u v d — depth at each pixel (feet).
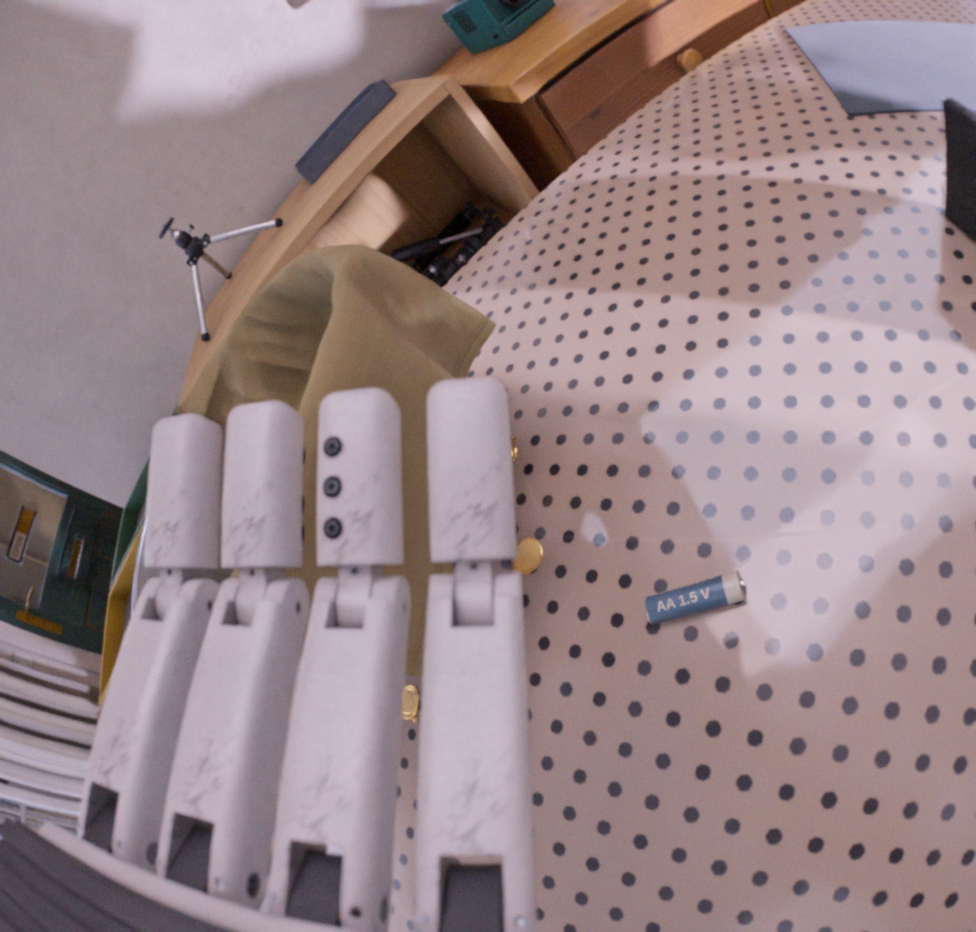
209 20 1.516
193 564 0.247
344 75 2.126
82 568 5.467
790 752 0.540
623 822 0.640
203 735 0.183
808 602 0.604
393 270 0.662
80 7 0.941
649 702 0.698
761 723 0.582
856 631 0.544
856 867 0.405
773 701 0.584
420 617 0.595
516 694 0.195
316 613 0.225
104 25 1.149
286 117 2.166
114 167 1.832
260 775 0.185
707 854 0.546
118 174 1.875
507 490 0.241
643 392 0.918
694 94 1.166
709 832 0.559
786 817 0.503
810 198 0.807
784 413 0.723
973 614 0.431
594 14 1.320
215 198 2.303
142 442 3.114
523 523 0.983
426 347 0.695
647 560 0.792
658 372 0.912
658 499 0.820
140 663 0.207
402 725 0.976
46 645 4.226
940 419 0.540
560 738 0.762
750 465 0.734
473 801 0.165
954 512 0.492
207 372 0.920
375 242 2.902
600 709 0.742
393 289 0.655
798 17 1.003
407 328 0.665
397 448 0.263
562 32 1.393
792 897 0.441
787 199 0.845
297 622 0.249
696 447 0.808
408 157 2.588
